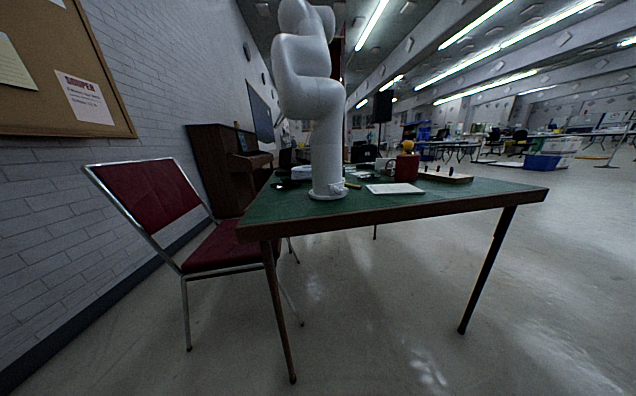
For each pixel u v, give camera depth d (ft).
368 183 1.972
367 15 13.870
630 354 2.033
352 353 2.206
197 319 2.778
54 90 2.603
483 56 21.320
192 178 5.651
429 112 54.745
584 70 26.016
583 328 2.327
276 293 1.425
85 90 2.981
